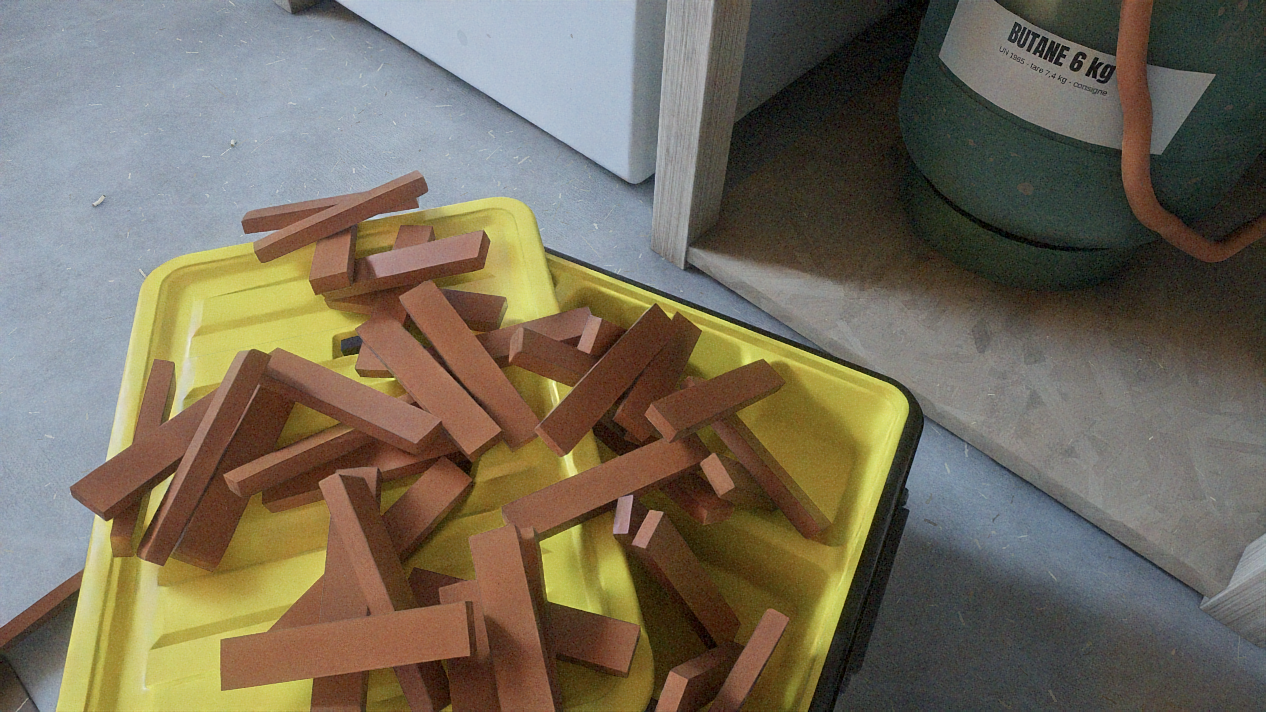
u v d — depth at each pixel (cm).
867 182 72.6
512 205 49.5
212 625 33.7
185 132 79.2
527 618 29.8
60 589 48.7
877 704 47.8
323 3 94.7
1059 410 57.6
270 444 38.1
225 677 30.2
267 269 47.8
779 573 40.3
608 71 62.5
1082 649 50.1
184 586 34.8
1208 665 49.7
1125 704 48.2
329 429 37.7
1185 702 48.3
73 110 80.9
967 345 61.1
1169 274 66.4
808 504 39.1
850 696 48.1
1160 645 50.4
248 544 36.4
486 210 49.5
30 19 91.0
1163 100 47.7
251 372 36.5
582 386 38.3
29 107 81.1
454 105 83.1
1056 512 56.0
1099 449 55.7
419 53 88.8
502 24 68.4
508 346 40.9
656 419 36.9
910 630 50.6
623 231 72.2
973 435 57.0
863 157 74.8
